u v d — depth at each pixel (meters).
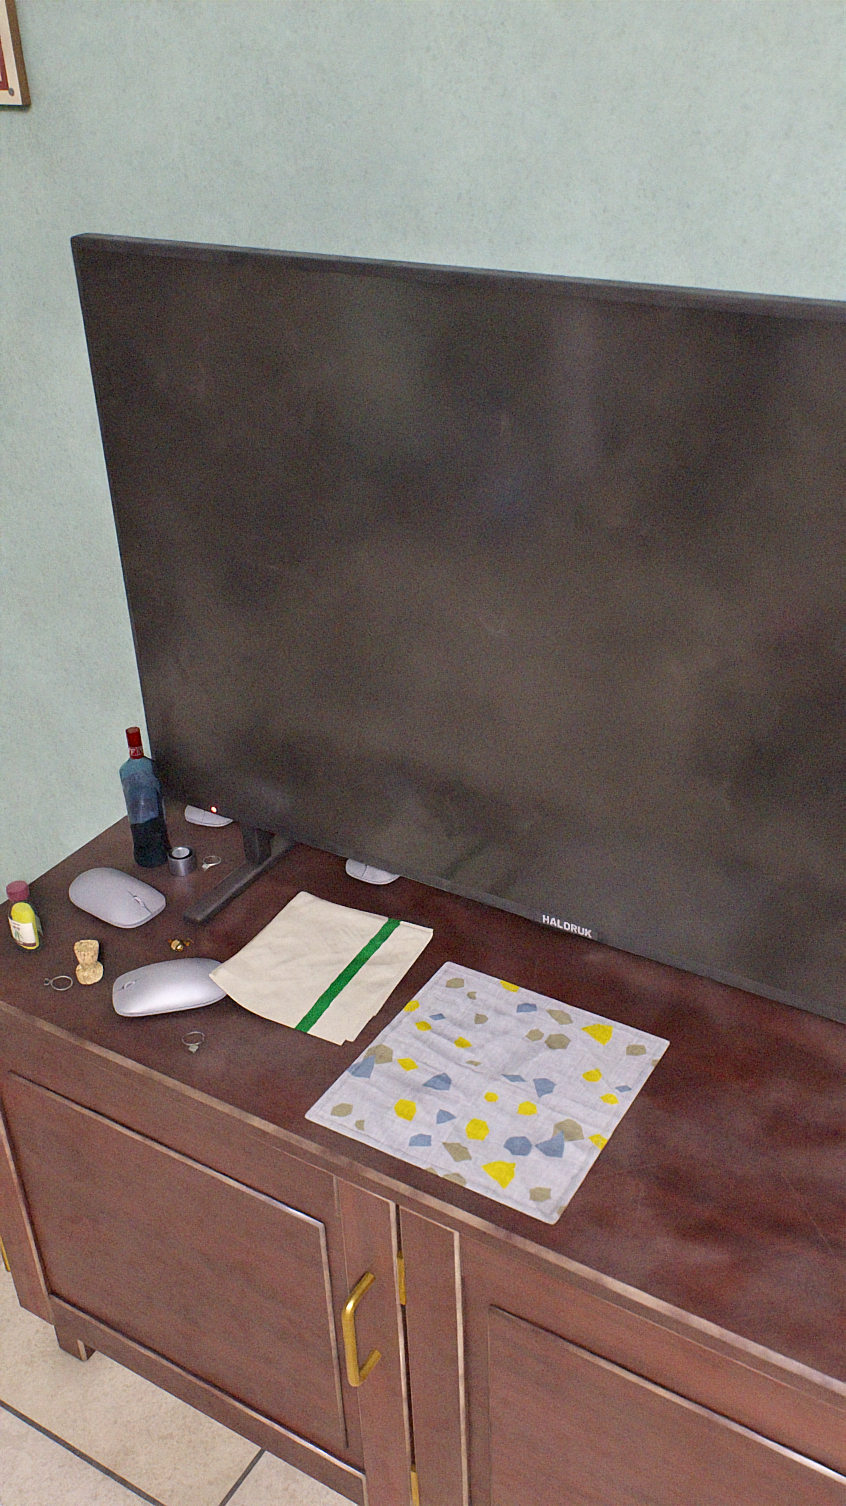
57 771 1.818
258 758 1.330
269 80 1.194
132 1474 1.489
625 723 1.086
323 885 1.397
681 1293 0.965
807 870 1.059
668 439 0.958
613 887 1.169
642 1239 1.006
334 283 1.042
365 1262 1.140
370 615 1.173
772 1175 1.054
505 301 0.975
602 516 1.012
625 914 1.175
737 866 1.091
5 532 1.653
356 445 1.100
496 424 1.024
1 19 1.298
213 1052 1.190
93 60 1.280
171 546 1.261
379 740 1.234
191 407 1.173
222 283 1.097
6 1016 1.255
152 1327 1.410
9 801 1.909
